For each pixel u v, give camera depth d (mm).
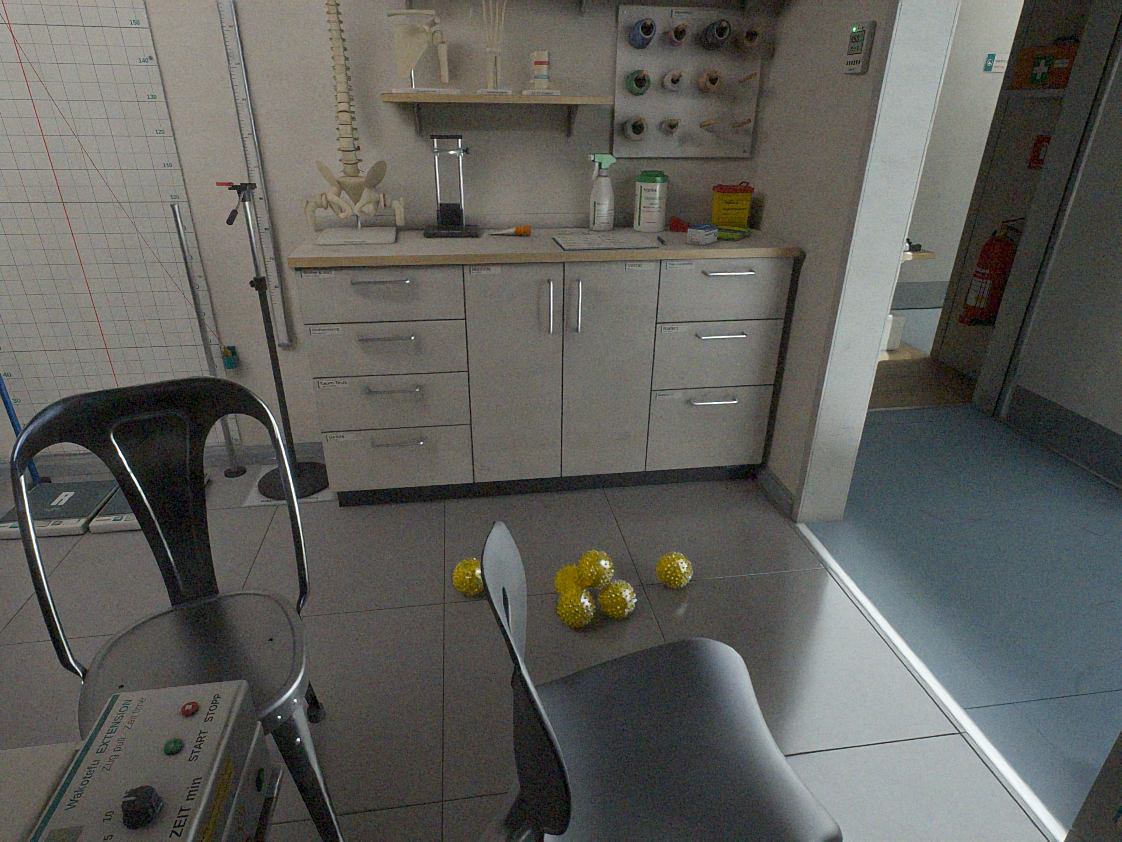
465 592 1913
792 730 1539
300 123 2184
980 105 4262
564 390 2237
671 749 984
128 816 599
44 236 2204
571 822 882
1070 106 2661
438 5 2104
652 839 860
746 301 2199
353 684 1648
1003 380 3061
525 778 859
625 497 2450
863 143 1815
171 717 710
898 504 2426
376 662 1713
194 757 667
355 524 2276
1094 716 1585
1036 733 1540
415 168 2293
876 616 1883
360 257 1944
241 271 2351
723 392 2332
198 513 1227
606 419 2308
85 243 2231
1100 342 2573
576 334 2159
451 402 2194
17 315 2294
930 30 1686
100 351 2384
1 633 1797
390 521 2294
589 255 2042
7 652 1735
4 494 2430
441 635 1803
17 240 2197
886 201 1859
